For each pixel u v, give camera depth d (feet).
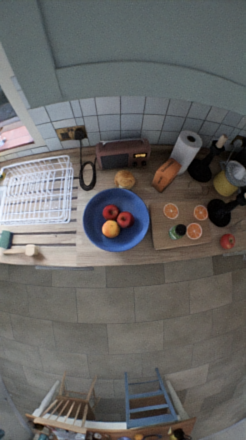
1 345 3.910
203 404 2.900
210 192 2.502
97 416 2.927
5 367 3.533
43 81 0.560
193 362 3.865
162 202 2.368
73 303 4.651
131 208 2.327
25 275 4.878
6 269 4.911
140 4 0.197
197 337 4.203
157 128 2.173
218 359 3.788
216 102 0.703
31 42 0.313
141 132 2.269
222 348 3.943
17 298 4.612
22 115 1.658
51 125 1.948
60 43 0.377
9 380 3.279
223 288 4.701
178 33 0.333
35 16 0.178
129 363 3.984
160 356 4.044
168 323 4.431
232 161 2.117
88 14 0.245
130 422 1.436
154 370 3.854
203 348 4.034
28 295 4.671
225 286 4.718
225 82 0.540
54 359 3.950
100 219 2.308
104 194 2.249
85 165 2.647
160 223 2.274
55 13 0.202
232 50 0.329
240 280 4.744
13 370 3.542
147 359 4.023
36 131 2.030
